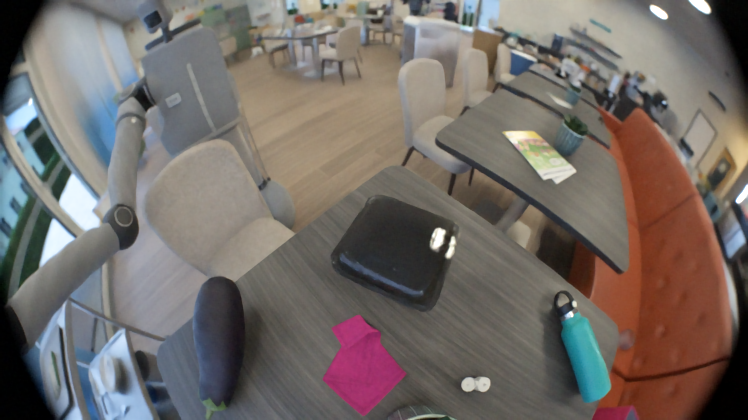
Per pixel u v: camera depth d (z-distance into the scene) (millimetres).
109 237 240
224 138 971
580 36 2775
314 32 2617
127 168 341
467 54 1426
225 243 780
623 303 537
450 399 277
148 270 1066
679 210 436
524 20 3622
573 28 2784
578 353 245
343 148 1903
